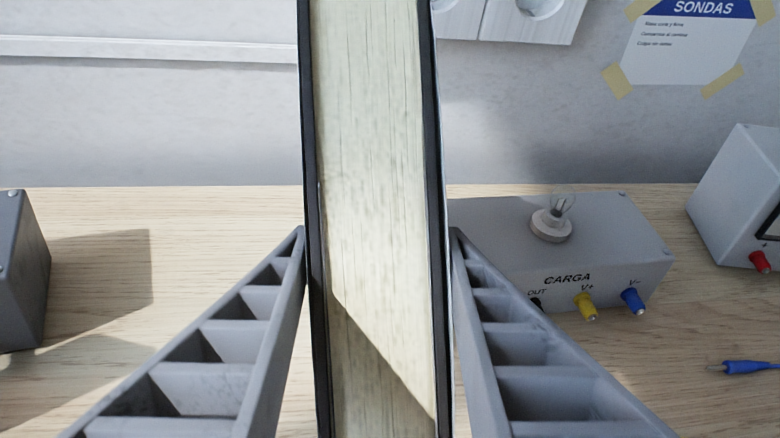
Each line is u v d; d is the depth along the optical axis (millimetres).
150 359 111
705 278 517
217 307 129
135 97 483
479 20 443
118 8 430
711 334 467
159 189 509
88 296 414
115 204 488
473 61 515
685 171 663
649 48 535
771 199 471
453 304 151
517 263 414
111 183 539
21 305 346
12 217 362
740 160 508
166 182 549
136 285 428
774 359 455
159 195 503
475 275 152
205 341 123
